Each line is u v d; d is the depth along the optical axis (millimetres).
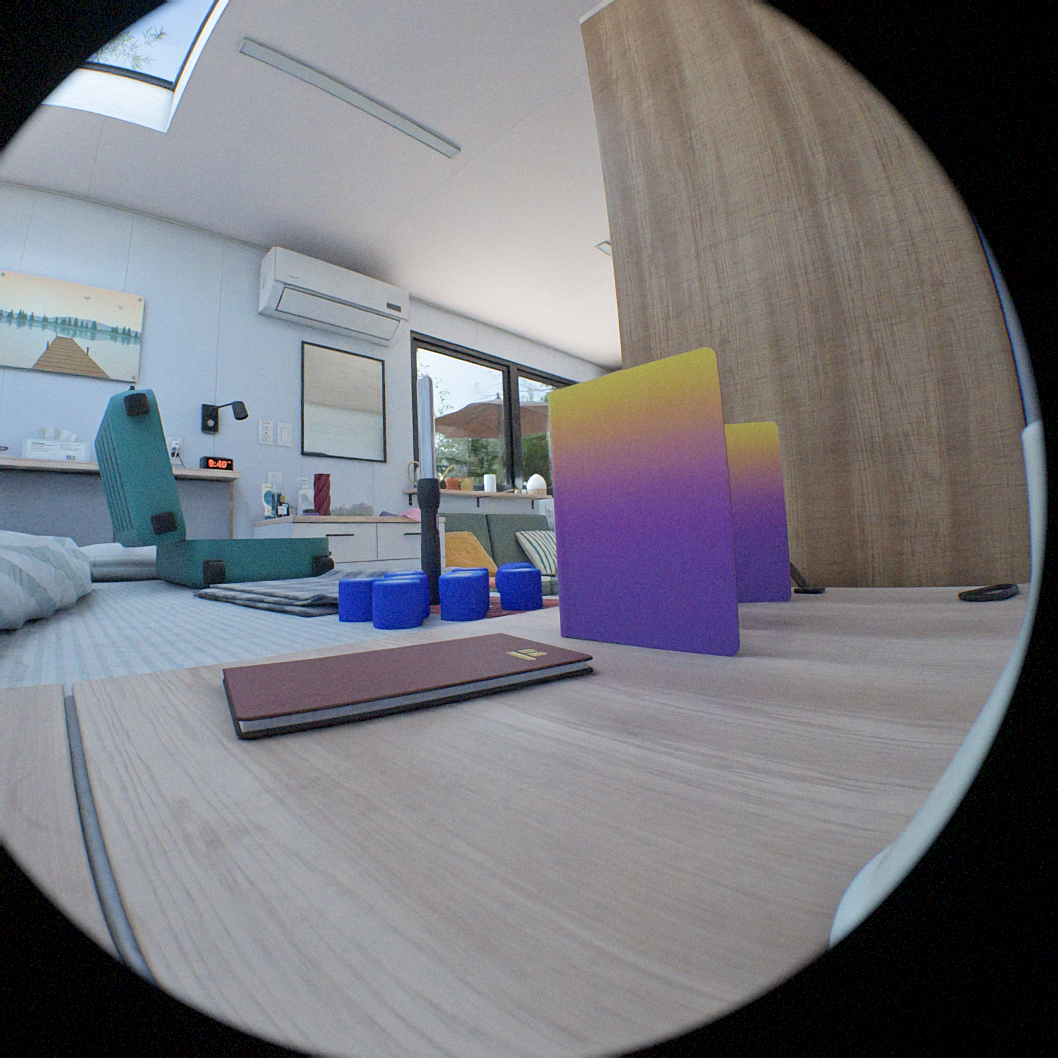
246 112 1550
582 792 131
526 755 158
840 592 498
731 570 272
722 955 68
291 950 75
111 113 1453
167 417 2041
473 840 110
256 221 2165
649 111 766
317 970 70
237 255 2292
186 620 622
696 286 712
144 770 145
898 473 522
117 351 1908
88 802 122
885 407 533
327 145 1746
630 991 64
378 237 2360
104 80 1424
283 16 1203
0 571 427
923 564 499
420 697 212
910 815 96
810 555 592
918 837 53
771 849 96
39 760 144
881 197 524
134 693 230
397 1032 58
